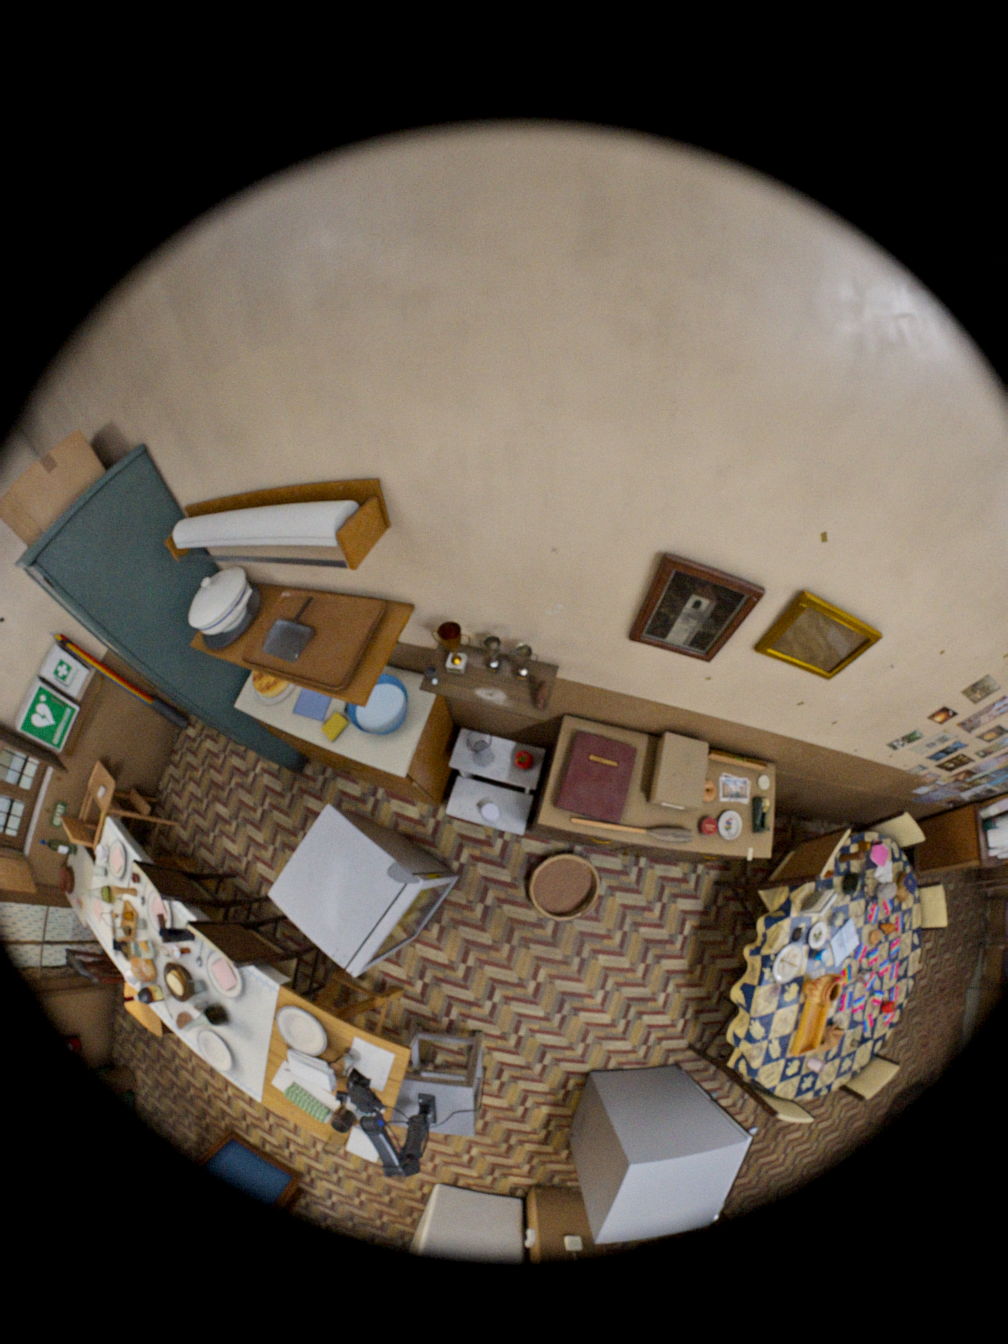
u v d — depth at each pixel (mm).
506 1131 878
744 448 381
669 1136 490
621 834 1145
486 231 166
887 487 283
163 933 677
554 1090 1066
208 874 1337
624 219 125
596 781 1202
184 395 357
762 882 1279
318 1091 565
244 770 1969
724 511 500
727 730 1154
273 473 617
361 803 1935
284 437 521
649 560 662
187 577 884
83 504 338
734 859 1321
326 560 665
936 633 421
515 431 487
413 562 846
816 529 435
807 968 819
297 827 1826
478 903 1694
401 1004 1351
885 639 534
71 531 335
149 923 777
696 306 212
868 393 186
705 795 1178
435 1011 1347
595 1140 629
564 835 1513
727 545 559
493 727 1702
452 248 191
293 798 1913
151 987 565
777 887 1161
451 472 589
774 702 923
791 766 1259
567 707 1325
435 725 1478
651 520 578
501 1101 1018
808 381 231
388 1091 628
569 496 585
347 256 182
